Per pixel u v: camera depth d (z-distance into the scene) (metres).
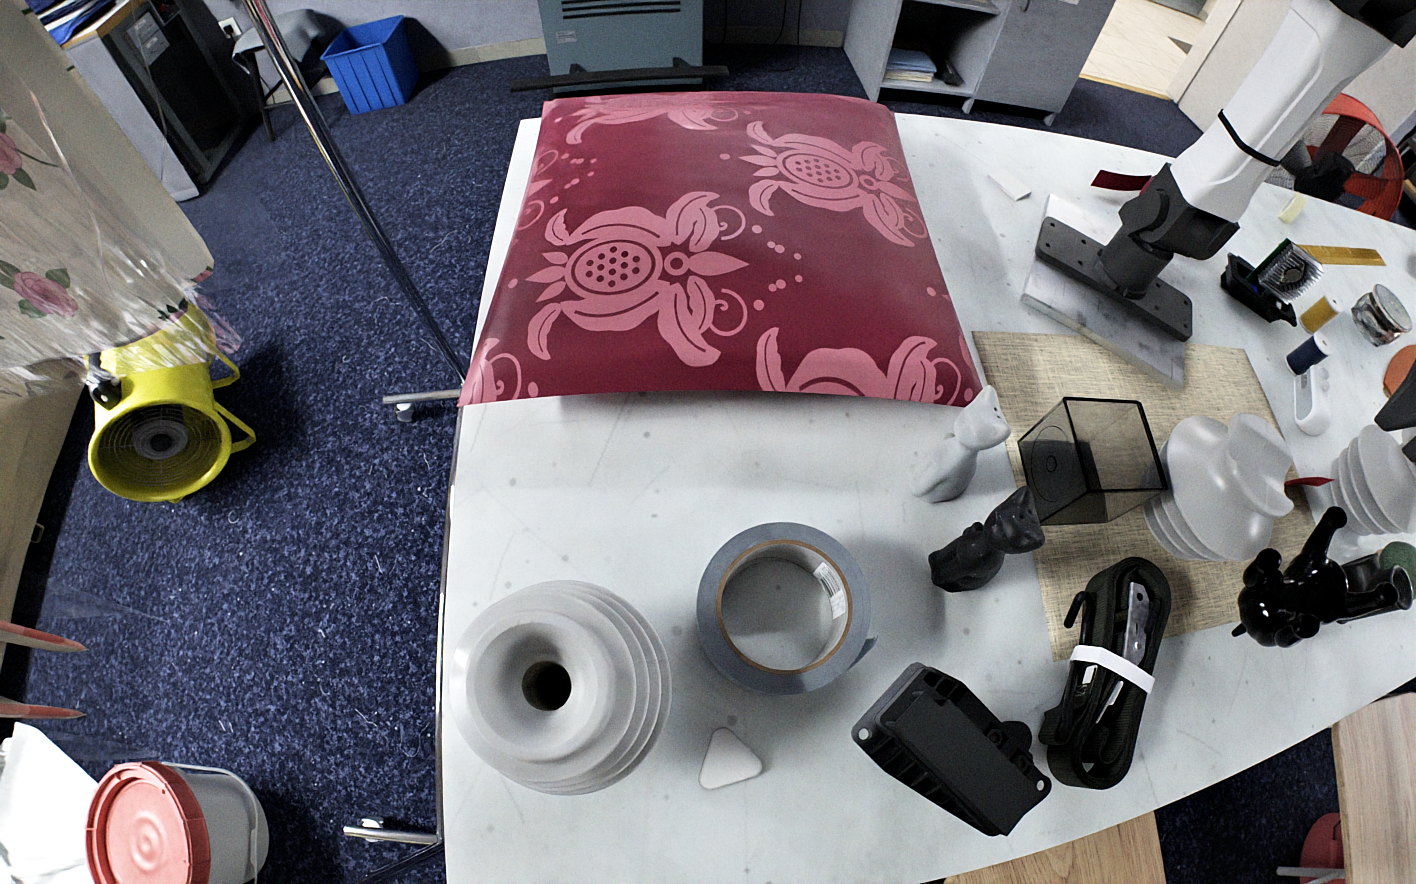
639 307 0.391
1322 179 1.299
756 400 0.456
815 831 0.324
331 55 1.630
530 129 0.609
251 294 1.488
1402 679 0.345
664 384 0.398
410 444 1.282
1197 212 0.378
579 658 0.272
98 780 0.859
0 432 0.966
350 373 1.364
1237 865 0.868
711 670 0.368
